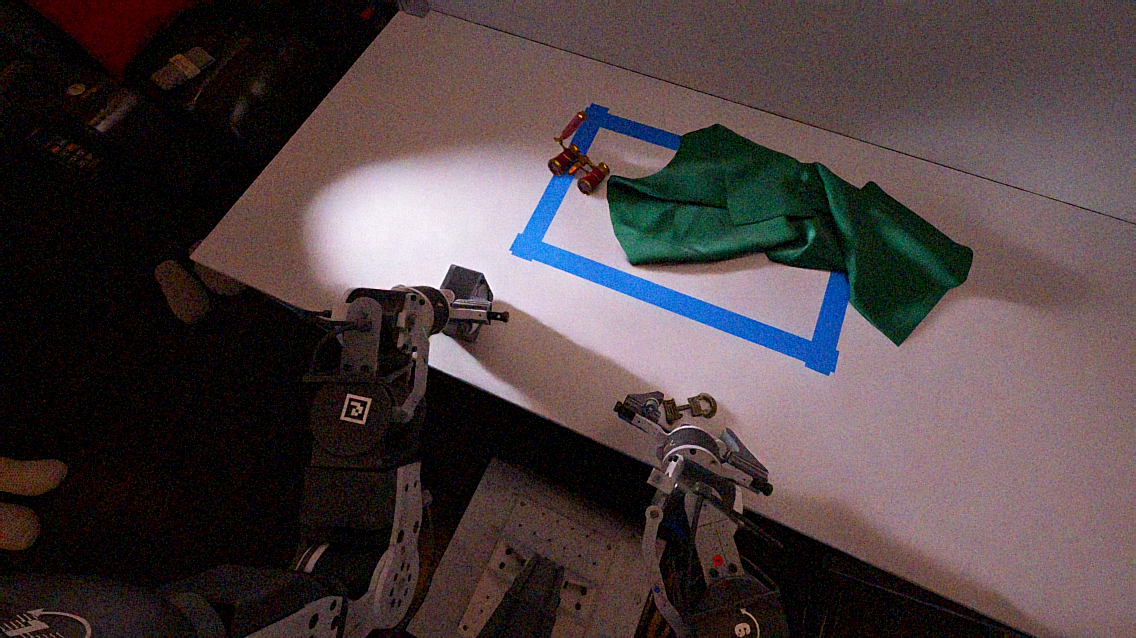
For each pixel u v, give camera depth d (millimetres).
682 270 662
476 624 740
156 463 1302
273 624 236
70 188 1665
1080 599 505
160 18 1447
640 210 697
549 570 693
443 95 793
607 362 611
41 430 1340
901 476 554
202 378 1394
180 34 1511
